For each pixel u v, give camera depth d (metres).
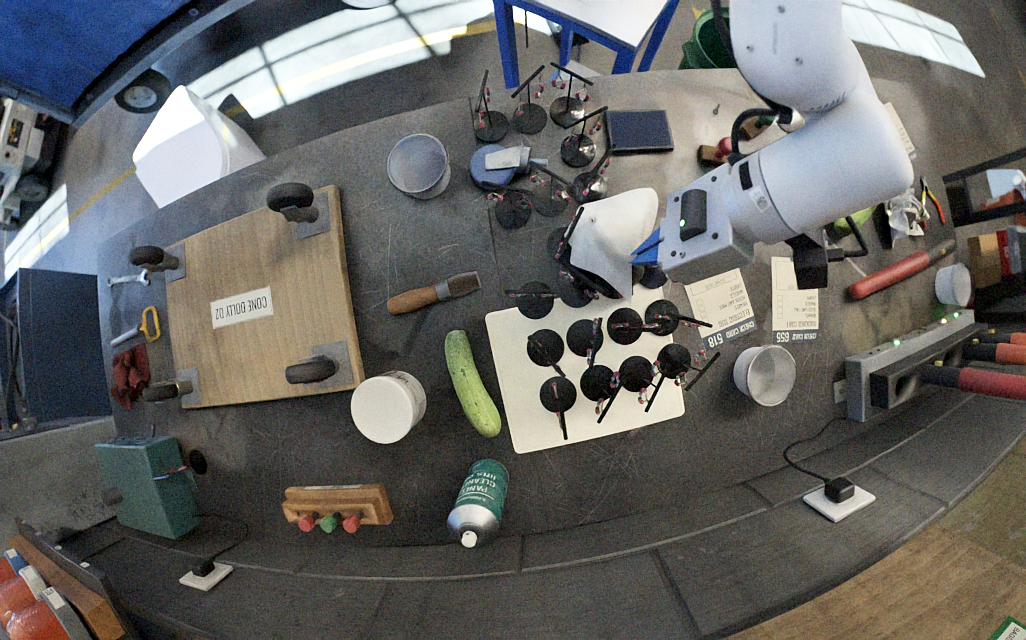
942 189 0.600
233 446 0.586
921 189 0.600
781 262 0.594
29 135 1.094
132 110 1.390
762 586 0.331
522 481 0.584
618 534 0.535
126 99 1.285
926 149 0.604
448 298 0.572
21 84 0.536
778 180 0.238
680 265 0.329
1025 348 0.328
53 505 0.355
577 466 0.585
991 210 0.719
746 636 0.252
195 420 0.588
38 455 0.360
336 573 0.493
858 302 0.592
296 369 0.440
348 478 0.585
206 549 0.516
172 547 0.492
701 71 0.608
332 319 0.570
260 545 0.565
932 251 0.558
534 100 0.606
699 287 0.593
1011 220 0.961
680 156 0.602
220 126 1.172
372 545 0.580
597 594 0.405
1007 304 0.851
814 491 0.463
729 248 0.286
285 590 0.430
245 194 0.603
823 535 0.372
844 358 0.589
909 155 0.601
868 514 0.366
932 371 0.464
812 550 0.354
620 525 0.560
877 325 0.590
